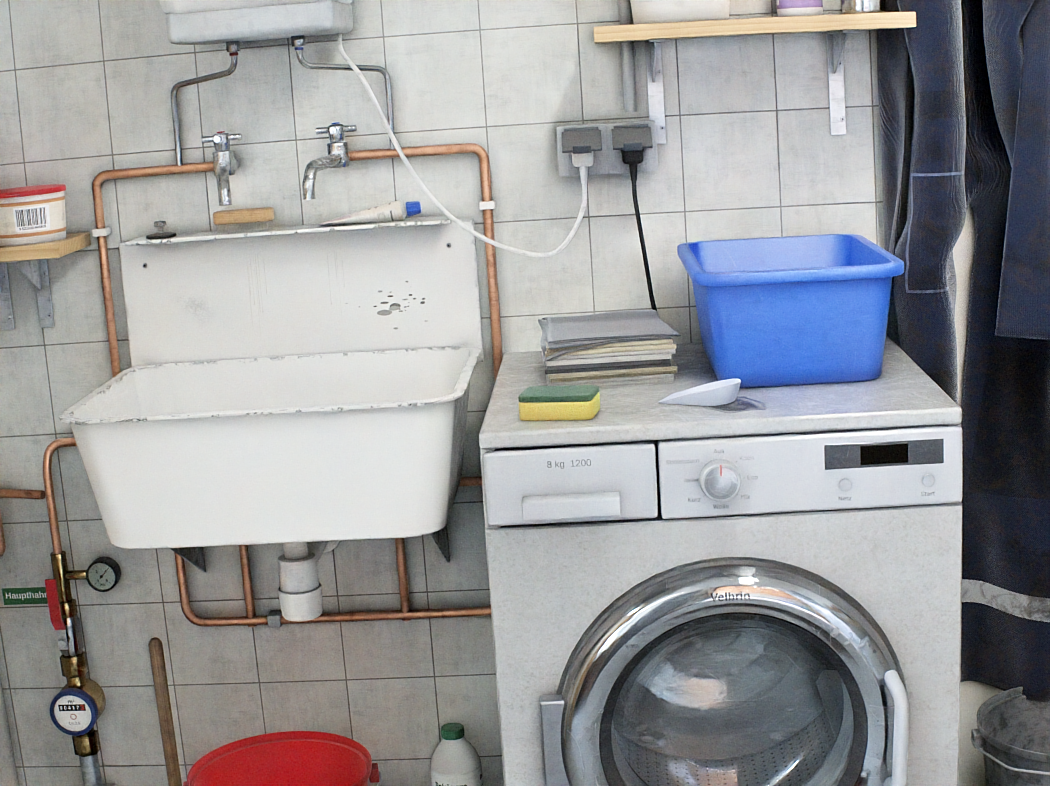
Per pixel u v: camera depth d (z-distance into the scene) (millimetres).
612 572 2030
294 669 2704
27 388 2617
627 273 2534
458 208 2523
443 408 2182
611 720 2049
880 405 2003
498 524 2020
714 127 2478
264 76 2489
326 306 2554
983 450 2542
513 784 2100
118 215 2547
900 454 1977
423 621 2675
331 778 2611
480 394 2587
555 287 2544
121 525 2246
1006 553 2560
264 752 2615
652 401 2111
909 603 2024
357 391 2568
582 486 2003
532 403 2037
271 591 2675
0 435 2636
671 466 1993
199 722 2734
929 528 2001
